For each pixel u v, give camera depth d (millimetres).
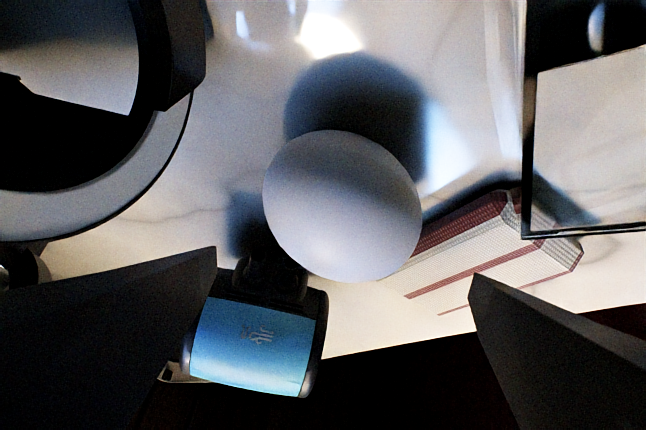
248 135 192
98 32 162
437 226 205
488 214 185
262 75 165
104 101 189
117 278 86
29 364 64
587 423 77
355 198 142
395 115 171
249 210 237
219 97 177
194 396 558
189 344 210
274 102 175
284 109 177
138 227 270
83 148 140
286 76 164
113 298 80
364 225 144
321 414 710
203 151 205
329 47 152
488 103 160
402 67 154
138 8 133
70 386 73
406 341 349
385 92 163
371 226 145
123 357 87
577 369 79
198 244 276
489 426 582
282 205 148
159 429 511
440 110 166
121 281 85
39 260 236
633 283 237
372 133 180
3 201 101
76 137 144
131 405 93
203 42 148
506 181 191
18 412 64
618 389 71
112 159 134
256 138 192
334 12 142
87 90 185
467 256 204
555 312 92
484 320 114
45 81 185
